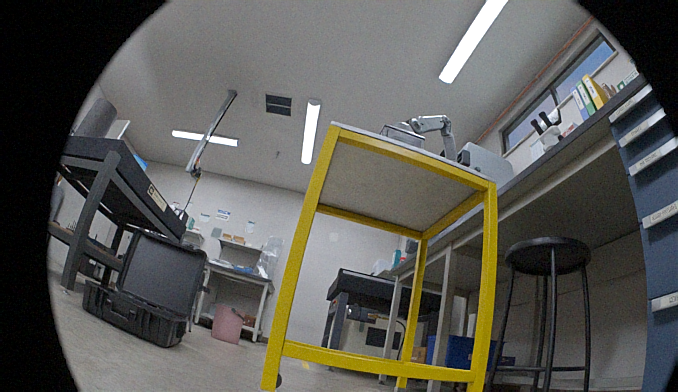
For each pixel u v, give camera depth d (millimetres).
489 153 2096
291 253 640
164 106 2884
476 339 732
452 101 2532
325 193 1149
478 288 2229
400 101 2682
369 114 2941
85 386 260
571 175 713
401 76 2364
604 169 687
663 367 278
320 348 1080
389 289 2551
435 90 2448
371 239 4981
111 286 3530
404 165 892
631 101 398
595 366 1014
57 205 1860
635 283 906
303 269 4562
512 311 1840
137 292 1319
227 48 2096
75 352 354
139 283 1344
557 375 1251
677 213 312
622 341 898
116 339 700
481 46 1829
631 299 911
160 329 979
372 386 1753
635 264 867
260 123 3270
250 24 1836
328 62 2305
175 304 1427
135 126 3253
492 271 776
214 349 1604
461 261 1729
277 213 4702
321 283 4573
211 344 1814
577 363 1141
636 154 433
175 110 2988
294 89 2685
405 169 911
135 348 733
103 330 705
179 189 4350
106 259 1264
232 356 1570
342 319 2406
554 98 1732
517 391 1513
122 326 900
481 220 1213
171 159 4244
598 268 1102
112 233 3759
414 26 1798
